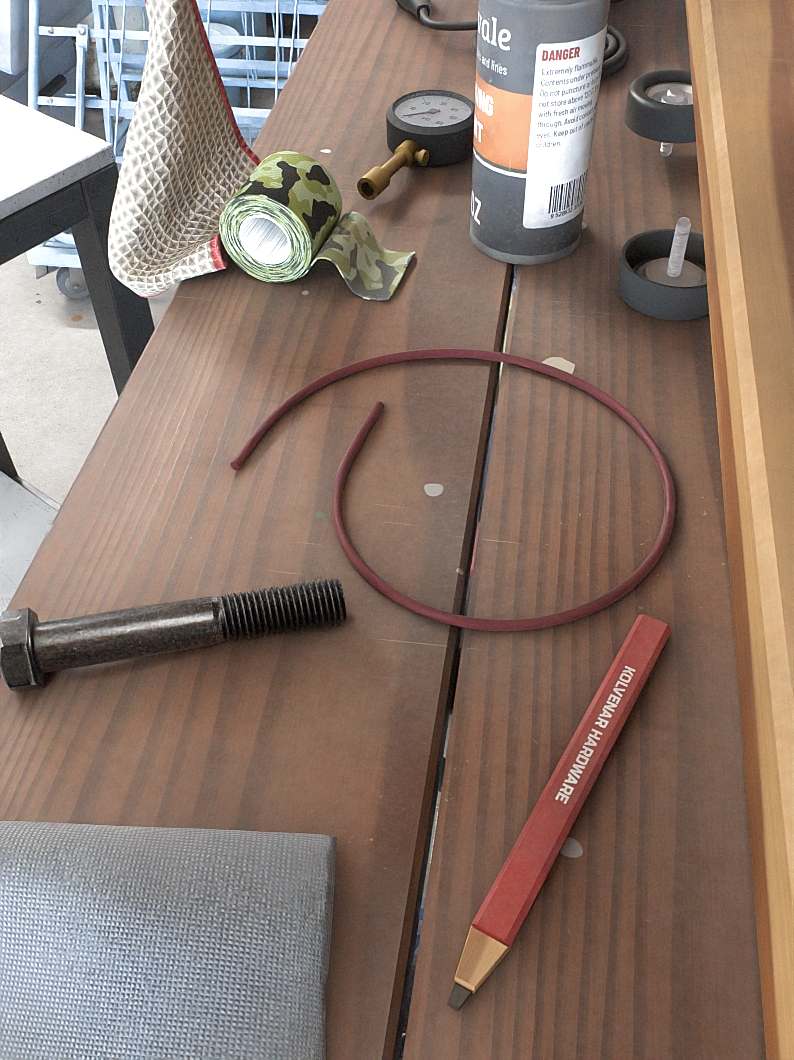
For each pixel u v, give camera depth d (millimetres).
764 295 182
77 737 388
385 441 498
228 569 444
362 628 421
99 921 315
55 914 317
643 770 374
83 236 887
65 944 314
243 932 318
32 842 332
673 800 366
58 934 315
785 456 154
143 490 478
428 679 403
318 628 421
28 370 1984
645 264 581
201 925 317
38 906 319
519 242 590
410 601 424
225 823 363
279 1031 307
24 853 328
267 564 445
